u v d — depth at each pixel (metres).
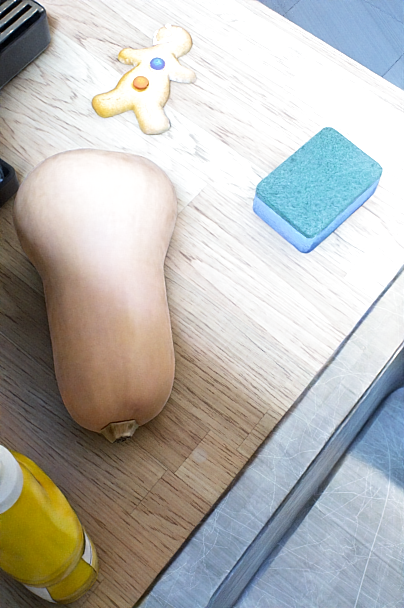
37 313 0.605
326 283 0.628
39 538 0.380
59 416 0.571
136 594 0.522
